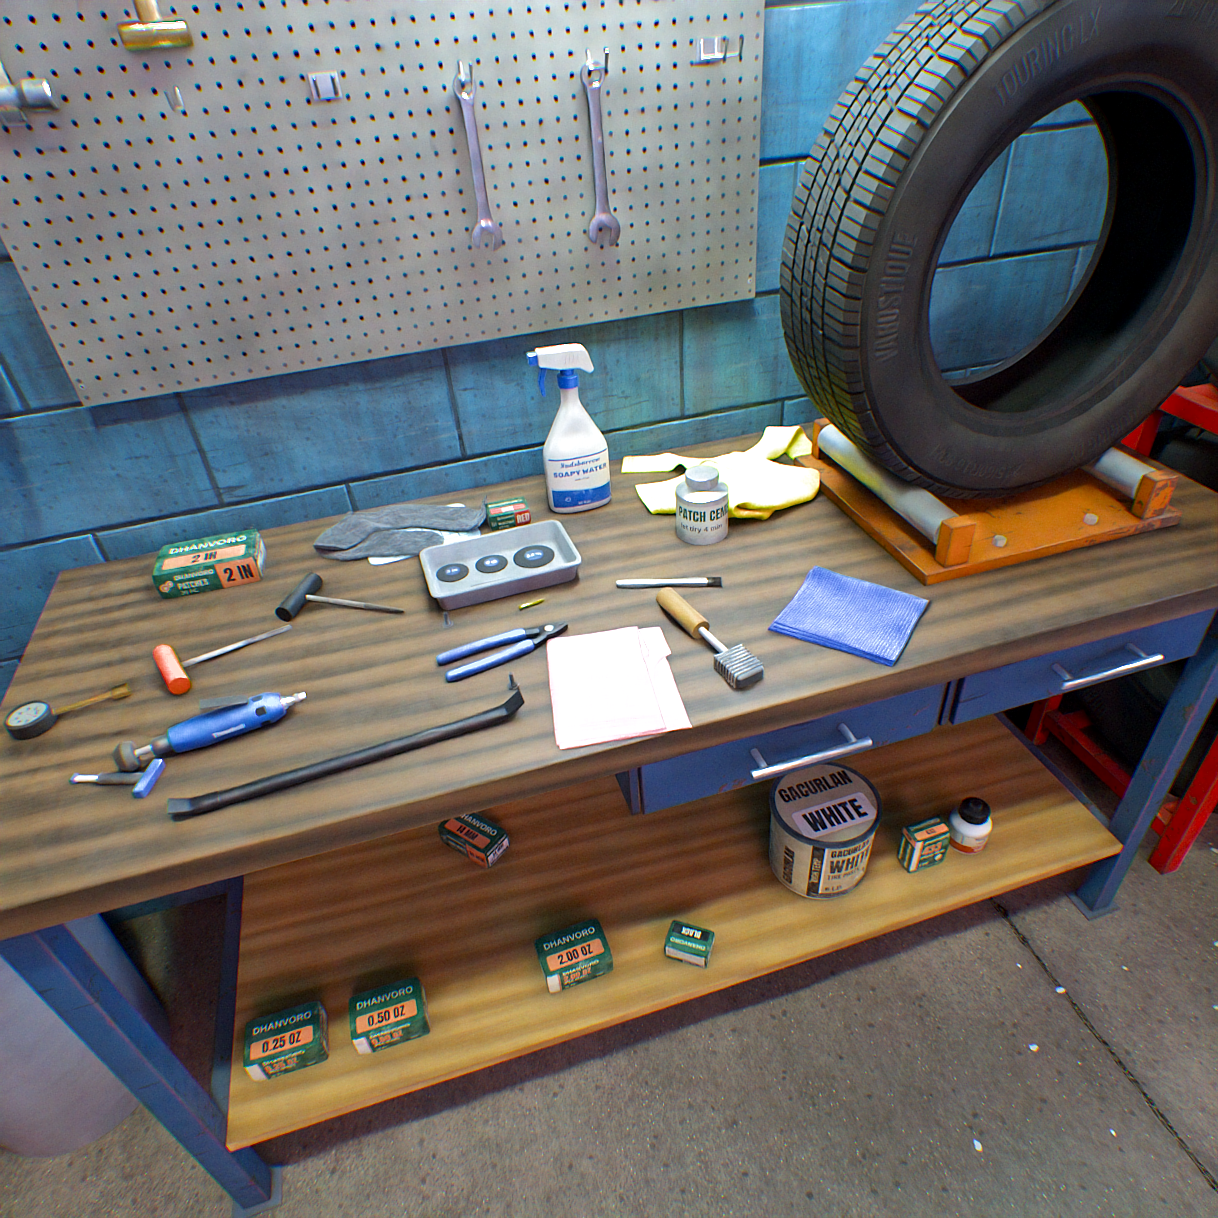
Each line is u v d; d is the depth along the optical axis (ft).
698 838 5.358
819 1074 4.825
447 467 4.704
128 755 3.073
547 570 3.850
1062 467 3.992
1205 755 5.134
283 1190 4.533
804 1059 4.899
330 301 3.958
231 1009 4.703
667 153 4.012
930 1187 4.334
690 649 3.502
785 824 4.716
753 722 3.224
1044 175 4.729
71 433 4.026
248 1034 4.322
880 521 4.096
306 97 3.474
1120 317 4.276
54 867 2.798
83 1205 4.549
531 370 4.522
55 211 3.451
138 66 3.265
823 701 3.276
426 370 4.354
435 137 3.693
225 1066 4.445
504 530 4.169
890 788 5.575
